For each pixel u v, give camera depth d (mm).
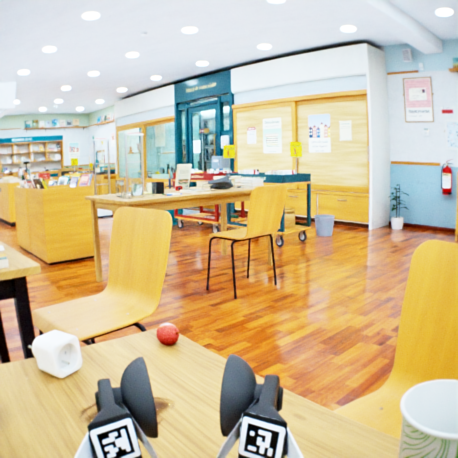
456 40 5018
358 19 4784
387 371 1905
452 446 221
